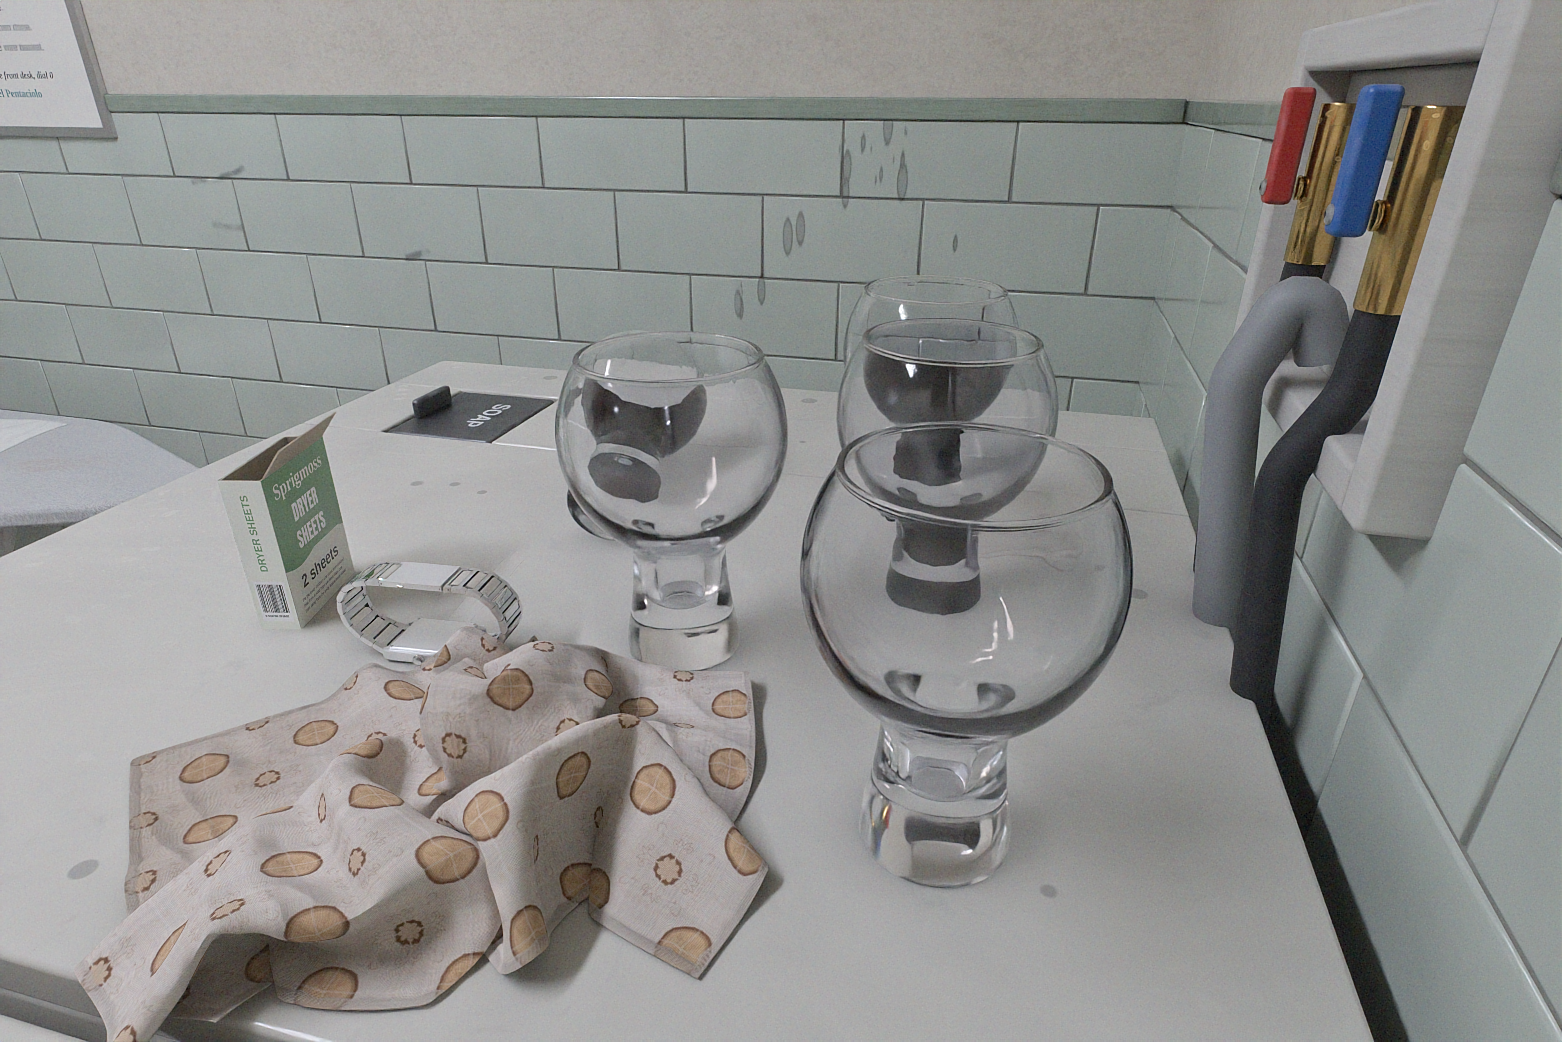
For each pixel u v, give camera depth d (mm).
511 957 281
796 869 329
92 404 1571
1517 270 286
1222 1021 276
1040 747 391
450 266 1277
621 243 1197
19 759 382
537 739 353
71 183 1382
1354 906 354
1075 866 331
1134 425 774
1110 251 1049
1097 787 369
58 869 328
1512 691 267
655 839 326
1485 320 294
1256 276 519
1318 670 419
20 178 1405
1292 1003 281
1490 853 269
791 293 1167
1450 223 287
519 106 1150
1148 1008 280
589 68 1115
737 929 306
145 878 316
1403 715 332
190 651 456
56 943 300
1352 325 366
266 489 442
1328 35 433
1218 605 477
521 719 354
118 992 280
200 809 354
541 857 313
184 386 1499
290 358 1418
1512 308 290
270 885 288
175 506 616
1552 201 276
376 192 1257
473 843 304
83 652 455
